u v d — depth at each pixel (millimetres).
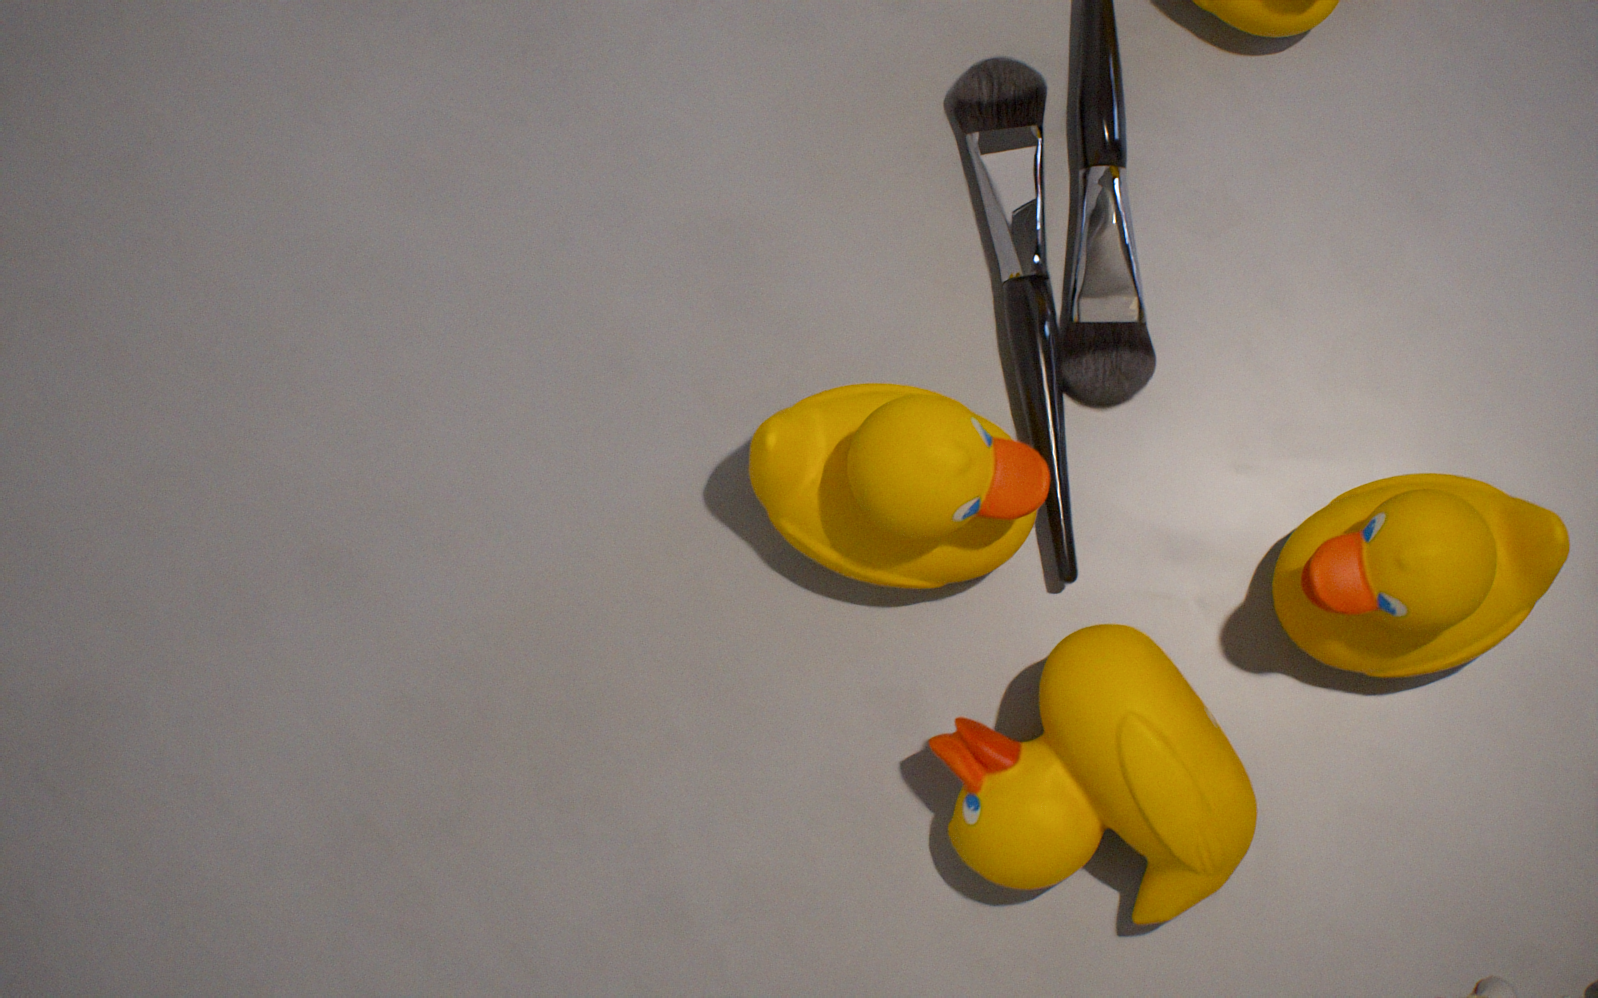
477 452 887
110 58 907
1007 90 893
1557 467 888
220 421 888
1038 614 880
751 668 877
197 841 868
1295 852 868
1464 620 839
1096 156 886
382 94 905
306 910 864
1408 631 838
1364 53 909
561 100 905
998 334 894
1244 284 897
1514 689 876
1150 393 891
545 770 872
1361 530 812
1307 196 901
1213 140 904
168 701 874
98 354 892
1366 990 861
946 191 901
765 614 879
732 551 882
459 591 880
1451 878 867
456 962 862
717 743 873
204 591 880
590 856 867
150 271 896
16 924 863
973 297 895
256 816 869
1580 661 878
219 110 905
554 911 865
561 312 894
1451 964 863
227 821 869
